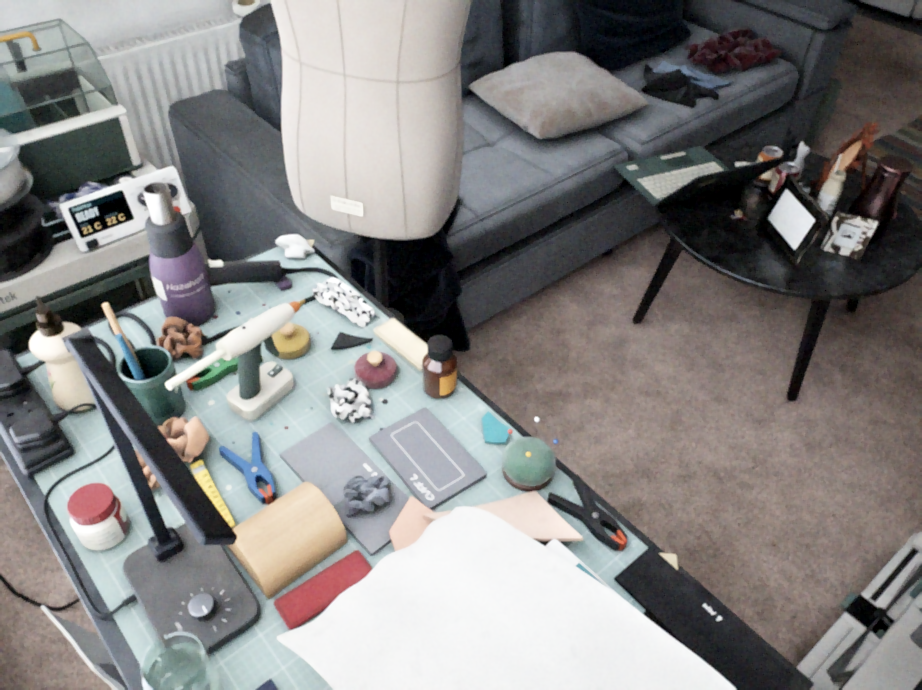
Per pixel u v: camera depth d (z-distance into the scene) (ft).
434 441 3.666
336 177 4.285
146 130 7.265
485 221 6.883
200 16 7.309
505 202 7.021
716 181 6.892
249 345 3.511
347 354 4.097
